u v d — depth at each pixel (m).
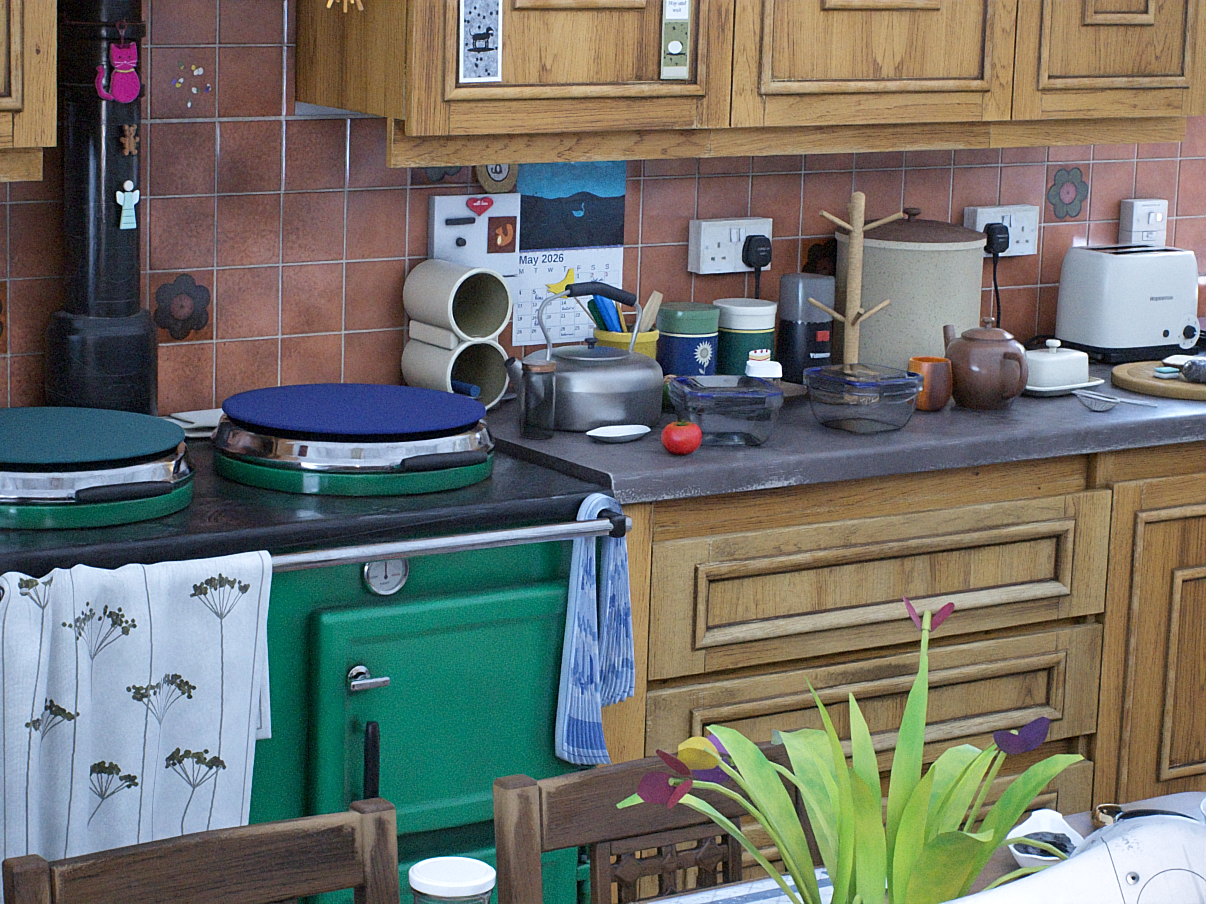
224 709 3.794
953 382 4.808
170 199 4.474
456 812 4.114
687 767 2.232
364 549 3.894
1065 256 5.357
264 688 3.872
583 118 4.451
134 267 4.331
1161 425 4.792
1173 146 5.611
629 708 4.324
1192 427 4.833
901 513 4.566
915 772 2.386
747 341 4.905
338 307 4.668
